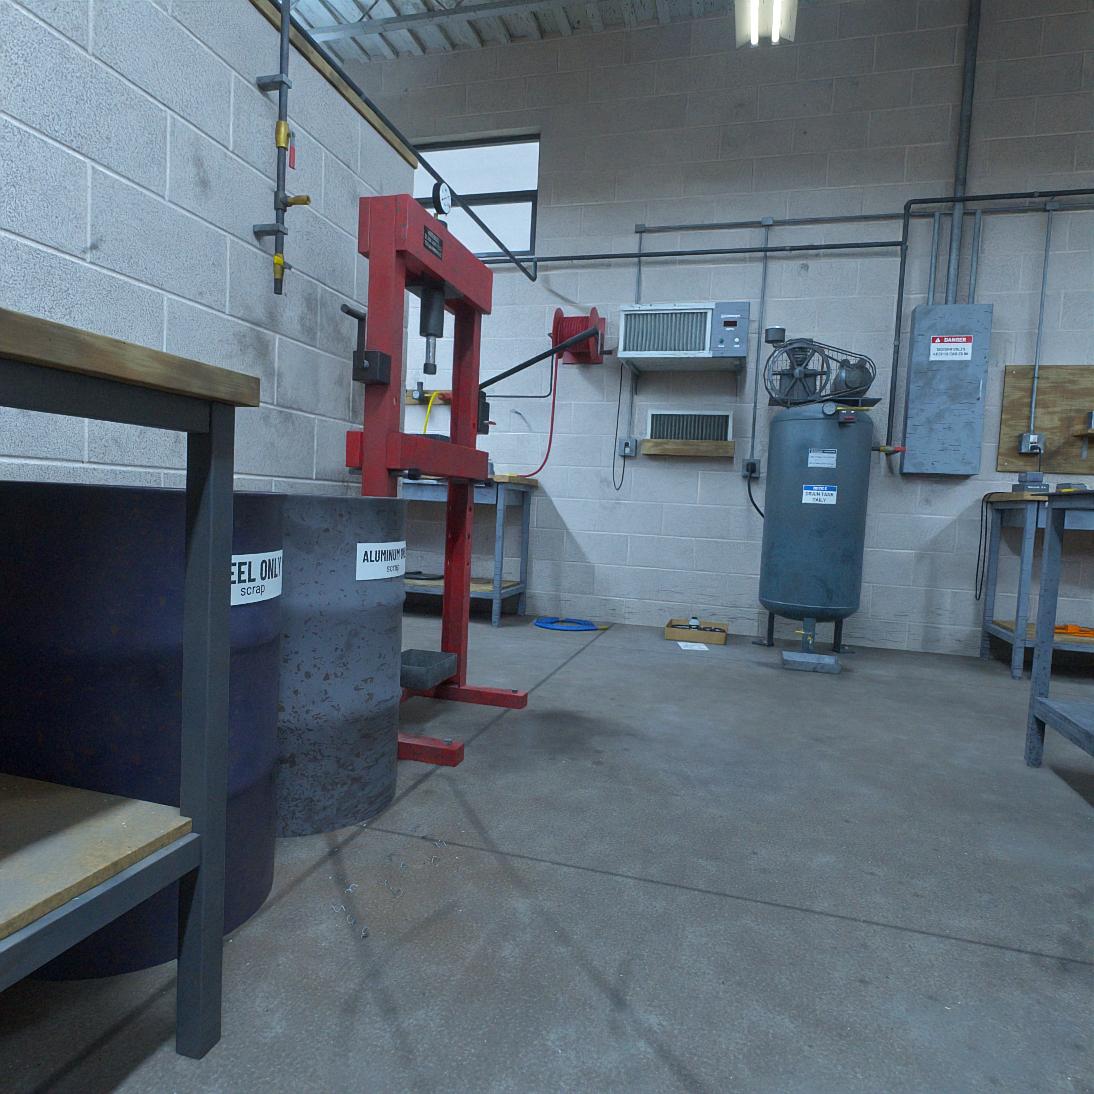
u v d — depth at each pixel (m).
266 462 2.052
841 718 2.666
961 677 3.475
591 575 4.612
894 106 4.020
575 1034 1.013
